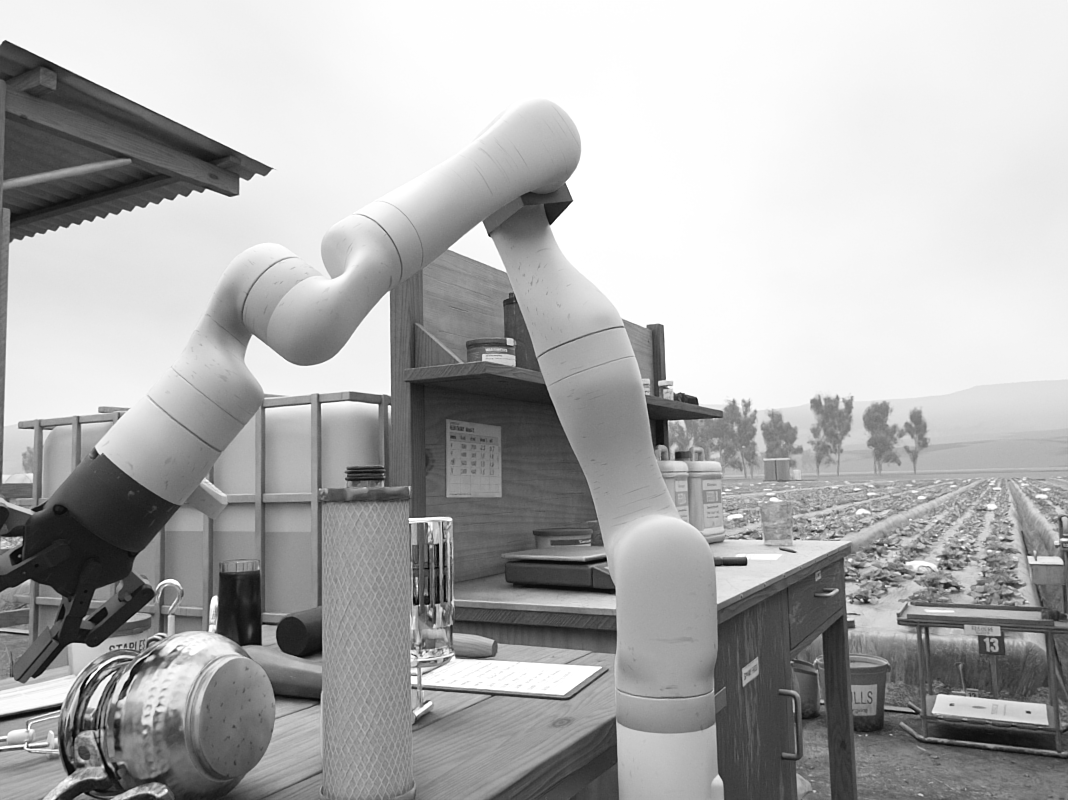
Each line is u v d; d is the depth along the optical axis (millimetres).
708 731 784
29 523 609
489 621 1393
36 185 2989
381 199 735
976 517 12497
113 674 671
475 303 1799
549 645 1371
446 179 757
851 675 3528
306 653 1230
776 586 1653
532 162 805
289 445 1642
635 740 784
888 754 3236
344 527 654
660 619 780
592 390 813
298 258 675
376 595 650
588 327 816
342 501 656
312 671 975
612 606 1305
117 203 3169
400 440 1541
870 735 3473
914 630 4117
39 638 650
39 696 988
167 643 652
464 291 1765
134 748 605
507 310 1735
